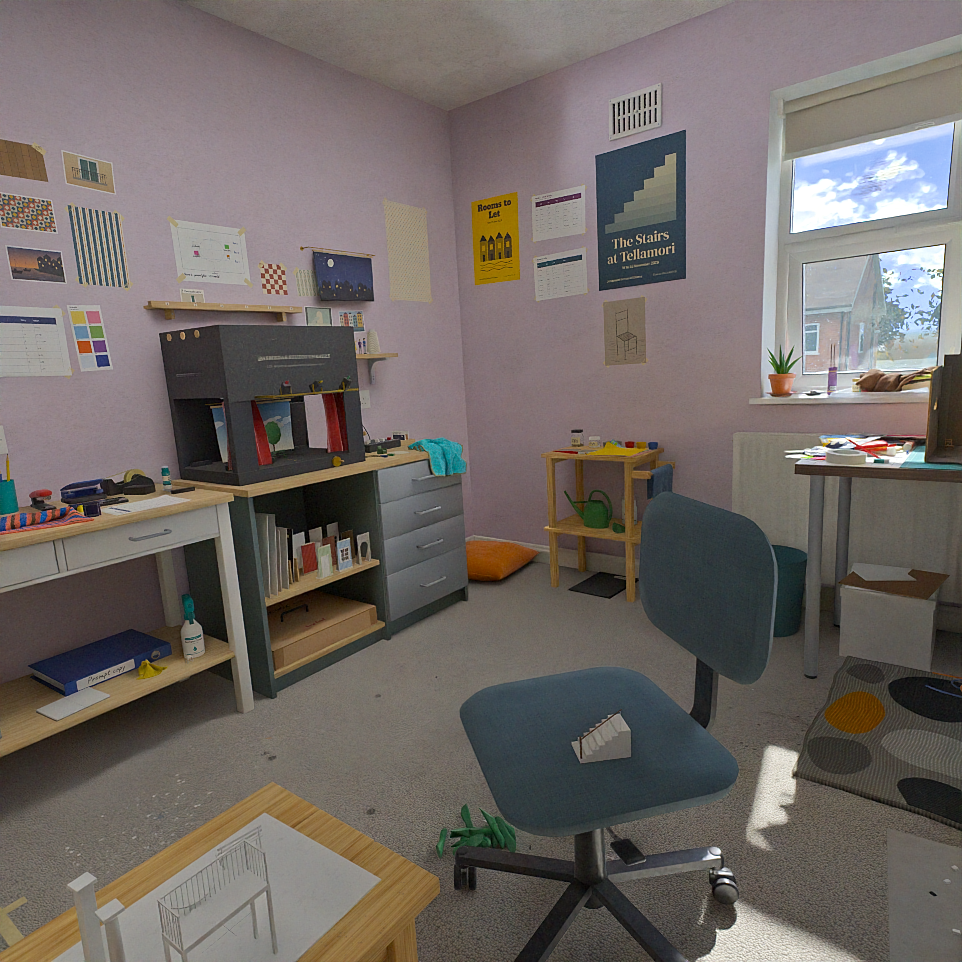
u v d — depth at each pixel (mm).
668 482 2962
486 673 2364
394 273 3246
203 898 795
